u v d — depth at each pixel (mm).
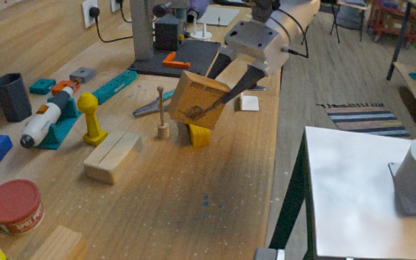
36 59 733
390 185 486
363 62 3102
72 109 613
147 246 398
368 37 3837
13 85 576
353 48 3430
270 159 538
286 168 1795
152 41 806
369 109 2322
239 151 554
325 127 2125
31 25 685
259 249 260
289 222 765
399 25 3419
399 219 426
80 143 568
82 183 487
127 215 439
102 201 458
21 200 401
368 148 567
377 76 2839
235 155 546
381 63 3121
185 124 618
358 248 391
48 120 534
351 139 590
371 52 3372
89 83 757
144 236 411
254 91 726
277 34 428
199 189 482
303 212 1532
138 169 516
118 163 482
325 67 2937
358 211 445
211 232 418
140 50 812
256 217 438
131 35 1036
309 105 2355
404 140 588
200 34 1019
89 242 399
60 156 538
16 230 389
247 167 522
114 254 386
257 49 431
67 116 626
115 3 1053
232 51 479
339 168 523
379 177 503
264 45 428
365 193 474
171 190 479
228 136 589
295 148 1940
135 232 416
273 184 1693
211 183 492
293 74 2780
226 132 599
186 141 576
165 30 855
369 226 420
